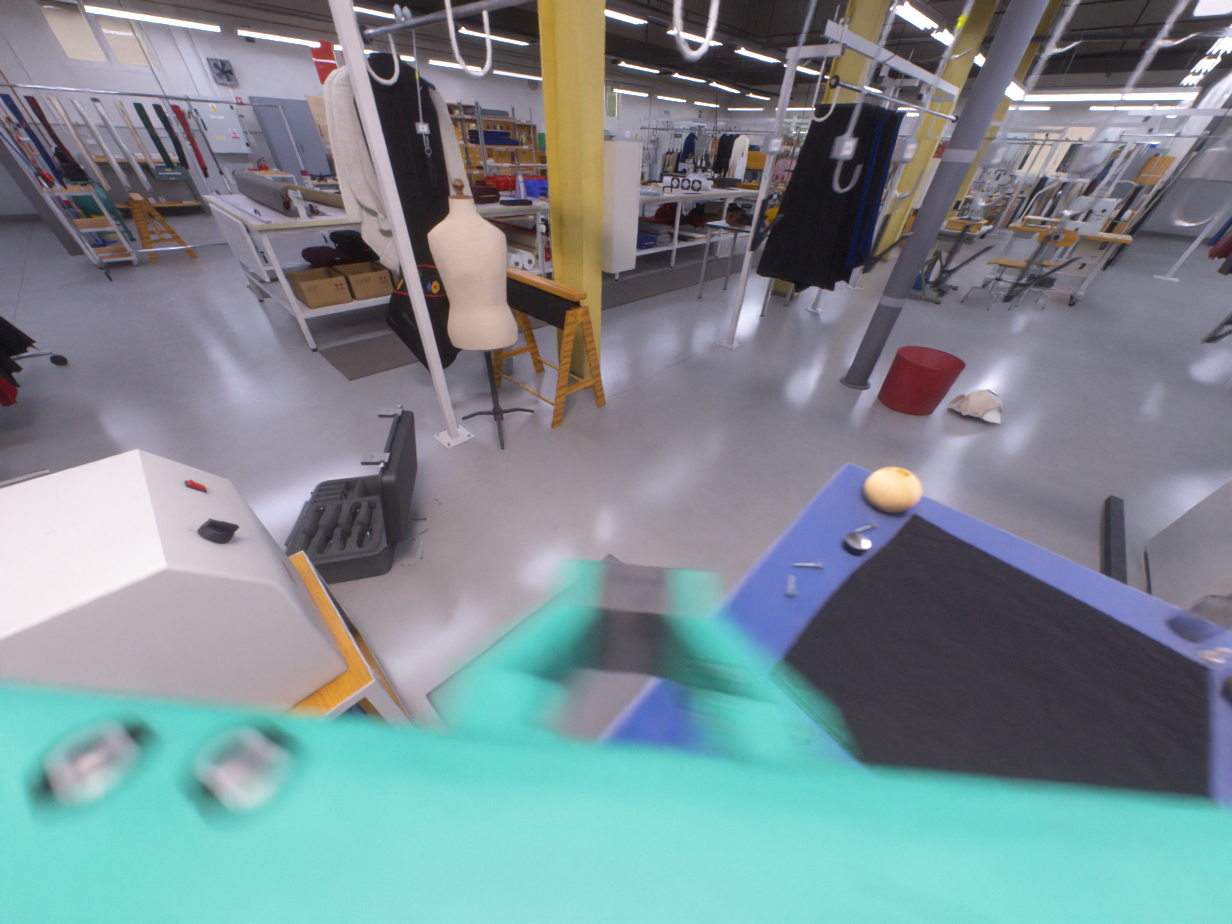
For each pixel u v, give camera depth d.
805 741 0.055
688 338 3.886
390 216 1.717
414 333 2.375
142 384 2.803
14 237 5.861
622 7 5.805
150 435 2.359
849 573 0.668
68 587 0.525
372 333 3.664
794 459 2.436
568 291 2.227
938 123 5.887
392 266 2.171
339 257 3.947
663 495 2.139
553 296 2.329
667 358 3.504
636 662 0.084
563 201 2.449
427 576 1.691
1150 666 0.554
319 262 3.929
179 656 0.624
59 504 0.635
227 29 7.267
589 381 2.618
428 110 1.920
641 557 1.814
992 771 0.451
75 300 4.001
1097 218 4.956
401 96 1.823
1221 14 2.055
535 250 4.598
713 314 4.469
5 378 2.206
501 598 1.625
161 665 0.612
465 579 1.687
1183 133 8.550
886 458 2.483
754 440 2.577
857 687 0.515
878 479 0.761
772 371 3.387
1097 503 2.234
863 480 0.859
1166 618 0.626
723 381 3.205
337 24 1.367
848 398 3.070
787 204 2.928
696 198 5.712
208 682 0.675
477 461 2.297
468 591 1.643
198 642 0.634
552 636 0.070
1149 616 0.627
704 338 3.903
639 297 4.826
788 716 0.058
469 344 2.097
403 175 1.969
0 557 0.556
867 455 2.500
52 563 0.552
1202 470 2.522
